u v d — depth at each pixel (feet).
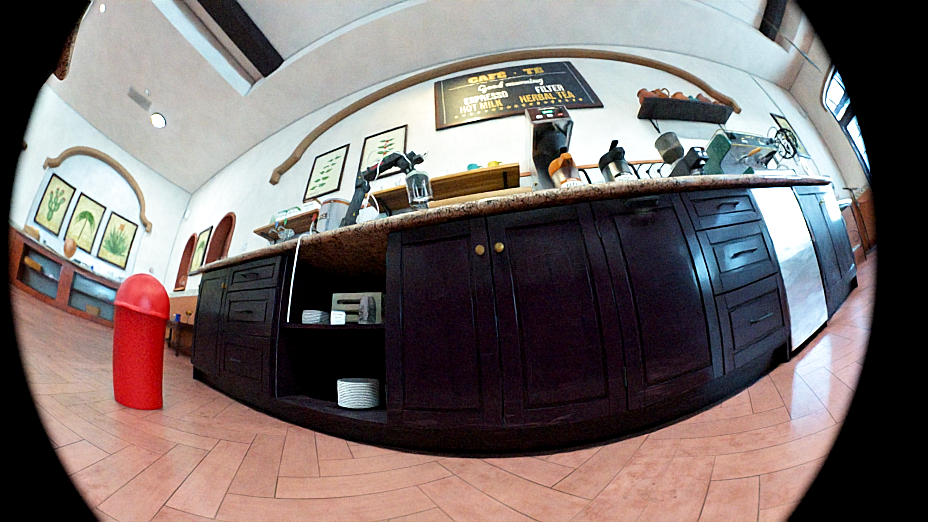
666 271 2.086
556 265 2.506
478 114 6.459
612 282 2.263
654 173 4.476
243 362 3.138
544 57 6.939
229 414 2.470
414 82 8.019
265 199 8.345
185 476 0.722
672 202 2.280
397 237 3.173
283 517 0.832
